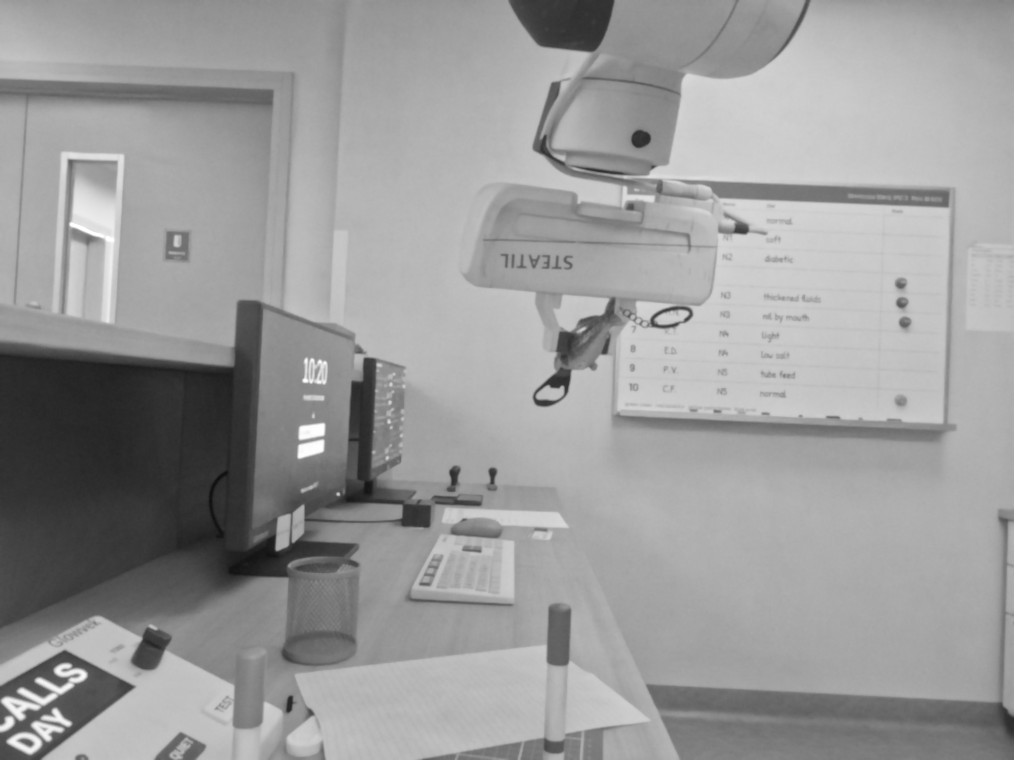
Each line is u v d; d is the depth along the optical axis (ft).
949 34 7.881
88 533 3.233
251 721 1.397
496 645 2.746
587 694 2.301
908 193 7.801
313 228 8.098
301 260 8.091
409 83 7.954
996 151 7.845
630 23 1.202
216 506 4.636
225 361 2.973
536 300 1.758
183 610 2.996
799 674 7.746
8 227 8.431
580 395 7.848
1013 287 7.806
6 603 2.721
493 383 7.865
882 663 7.736
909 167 7.854
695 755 6.884
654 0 1.172
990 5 7.882
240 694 1.395
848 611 7.754
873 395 7.757
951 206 7.779
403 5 7.975
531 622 3.049
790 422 7.516
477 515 5.694
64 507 3.049
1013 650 7.466
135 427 3.595
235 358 3.072
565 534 5.094
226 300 8.374
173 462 4.017
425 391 7.873
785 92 7.892
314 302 8.078
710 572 7.784
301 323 3.671
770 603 7.768
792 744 7.203
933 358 7.757
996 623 7.729
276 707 2.127
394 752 1.873
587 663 2.600
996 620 7.730
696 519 7.800
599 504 7.818
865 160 7.863
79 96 8.454
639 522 7.808
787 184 7.822
